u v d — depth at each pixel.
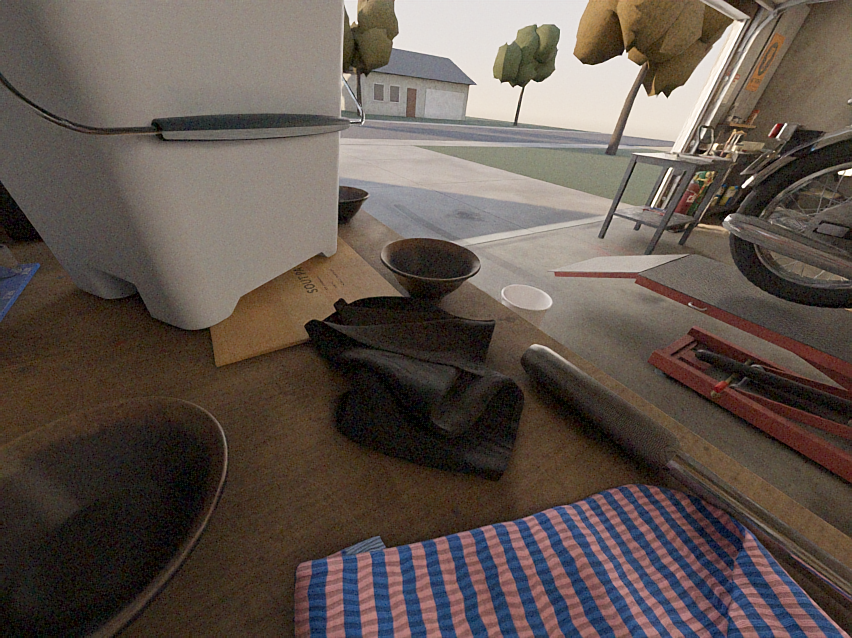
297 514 0.186
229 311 0.327
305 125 0.310
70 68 0.180
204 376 0.268
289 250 0.381
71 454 0.166
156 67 0.201
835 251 1.114
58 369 0.262
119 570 0.150
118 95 0.192
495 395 0.273
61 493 0.162
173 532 0.160
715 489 0.196
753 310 1.345
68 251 0.308
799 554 0.171
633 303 2.322
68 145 0.217
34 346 0.281
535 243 3.234
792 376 1.560
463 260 0.407
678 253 3.315
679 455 0.212
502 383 0.263
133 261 0.270
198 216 0.261
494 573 0.160
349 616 0.138
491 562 0.164
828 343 1.172
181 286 0.277
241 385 0.263
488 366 0.305
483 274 2.536
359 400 0.237
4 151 0.252
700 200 4.205
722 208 4.529
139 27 0.187
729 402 1.453
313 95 0.331
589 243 3.363
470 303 0.401
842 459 1.203
